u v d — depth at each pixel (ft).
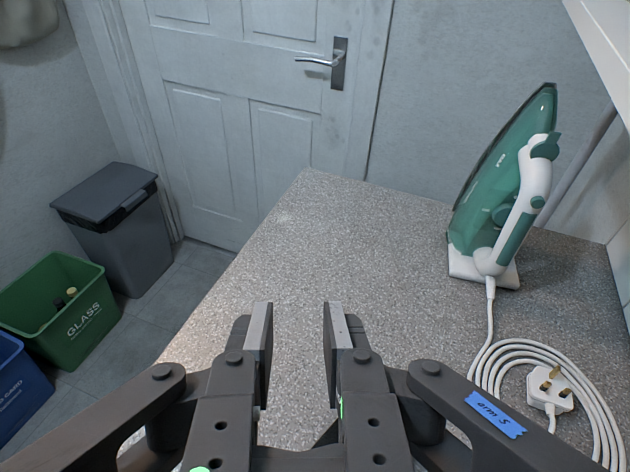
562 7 2.503
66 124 4.447
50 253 4.671
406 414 0.325
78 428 0.260
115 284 5.252
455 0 2.700
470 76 2.984
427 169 3.652
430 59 3.013
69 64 4.270
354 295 1.910
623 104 0.674
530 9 2.573
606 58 0.819
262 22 3.534
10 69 3.717
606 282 2.048
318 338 1.719
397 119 3.441
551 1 2.504
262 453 0.249
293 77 3.766
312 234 2.230
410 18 2.881
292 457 0.247
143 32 4.085
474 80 2.991
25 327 4.578
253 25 3.585
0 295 4.198
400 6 2.854
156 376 0.311
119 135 5.047
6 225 4.120
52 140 4.340
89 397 4.353
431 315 1.839
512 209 1.640
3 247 4.157
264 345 0.374
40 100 4.081
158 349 4.836
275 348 1.673
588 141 2.354
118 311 5.041
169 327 5.080
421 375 0.324
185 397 0.316
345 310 1.840
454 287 1.977
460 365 1.650
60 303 4.254
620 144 2.479
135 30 4.107
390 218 2.369
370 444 0.230
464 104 3.137
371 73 3.216
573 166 2.480
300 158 4.399
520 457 0.241
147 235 5.090
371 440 0.233
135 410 0.278
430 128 3.379
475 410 0.282
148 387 0.304
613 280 2.061
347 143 3.802
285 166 4.563
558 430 1.464
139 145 4.955
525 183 1.554
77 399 4.330
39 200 4.399
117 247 4.614
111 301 4.831
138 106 4.658
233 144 4.640
